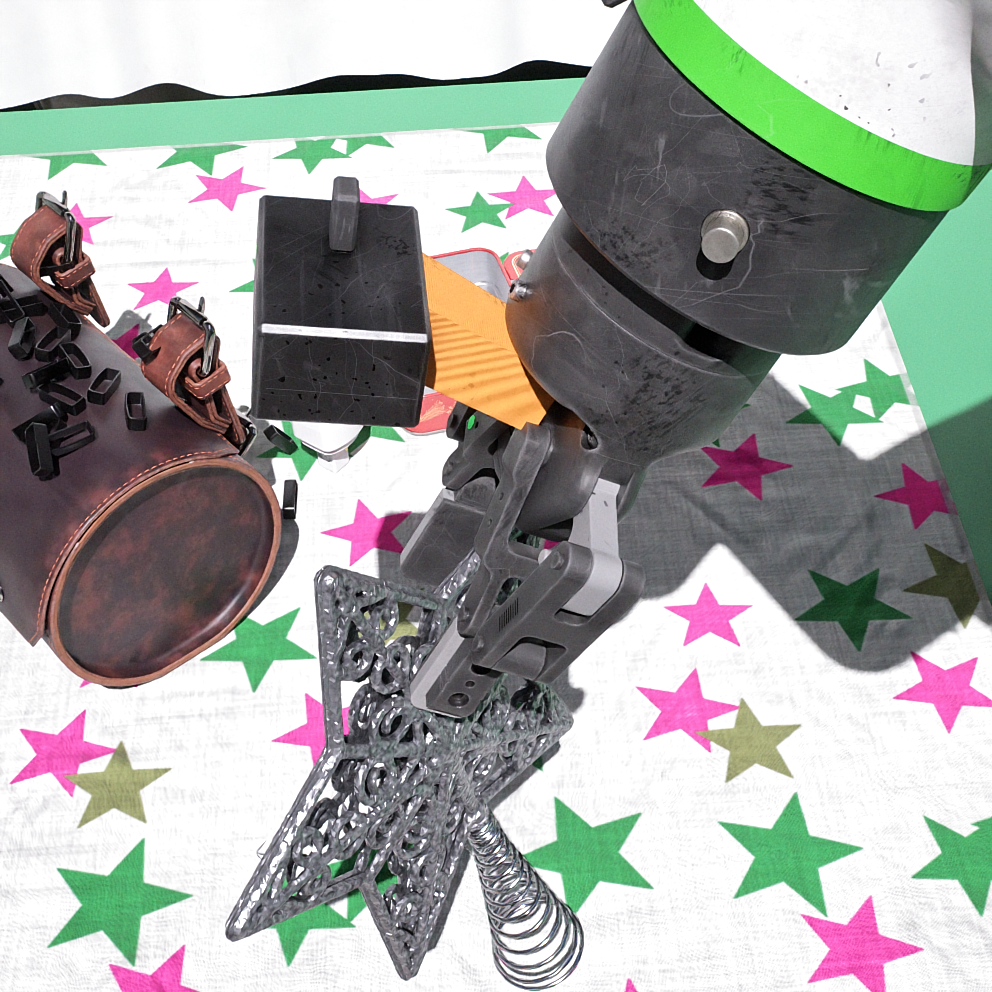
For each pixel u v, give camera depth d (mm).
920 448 987
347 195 461
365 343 447
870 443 991
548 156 457
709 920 771
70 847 809
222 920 778
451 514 571
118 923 779
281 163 1215
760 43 394
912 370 1037
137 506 814
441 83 1830
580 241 457
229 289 1113
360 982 754
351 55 1288
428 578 590
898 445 989
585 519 478
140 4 1251
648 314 449
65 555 787
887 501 957
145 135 1248
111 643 854
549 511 490
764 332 436
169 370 813
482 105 1264
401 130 1243
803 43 389
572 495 479
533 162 1207
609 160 430
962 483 967
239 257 1137
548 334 468
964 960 753
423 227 1155
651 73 418
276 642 896
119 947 770
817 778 824
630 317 451
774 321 434
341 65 1294
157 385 823
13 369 854
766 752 836
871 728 845
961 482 967
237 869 797
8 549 811
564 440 491
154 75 1294
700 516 953
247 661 887
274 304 449
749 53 396
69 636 830
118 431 818
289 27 1255
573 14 1272
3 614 836
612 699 863
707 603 907
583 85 452
